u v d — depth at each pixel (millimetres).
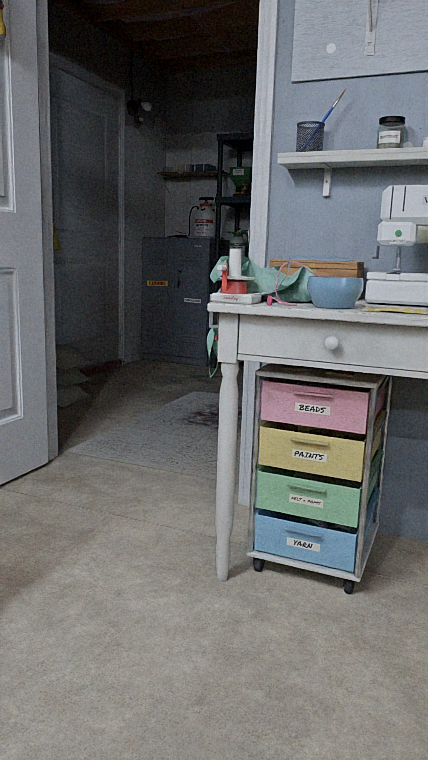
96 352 4304
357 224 1762
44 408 2334
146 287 4730
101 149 4093
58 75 3598
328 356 1344
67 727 1078
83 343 4142
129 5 3851
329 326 1331
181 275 4589
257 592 1534
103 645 1307
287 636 1359
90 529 1855
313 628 1391
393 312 1293
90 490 2160
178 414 3217
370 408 1411
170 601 1482
